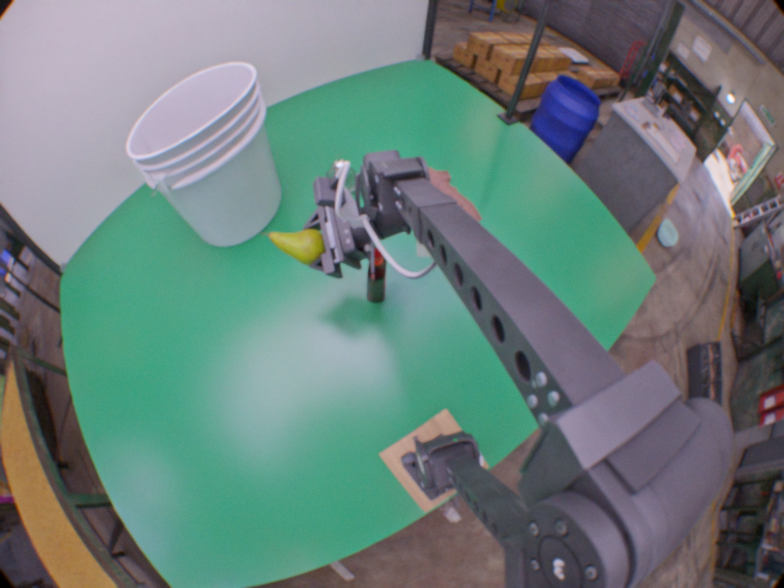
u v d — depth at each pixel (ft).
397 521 1.695
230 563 1.408
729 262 6.149
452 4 11.291
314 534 1.619
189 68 1.893
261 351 2.067
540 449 0.302
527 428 1.954
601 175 5.285
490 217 2.550
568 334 0.415
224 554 1.437
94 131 1.496
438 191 0.942
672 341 4.902
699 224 6.471
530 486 0.329
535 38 1.971
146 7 0.768
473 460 1.137
